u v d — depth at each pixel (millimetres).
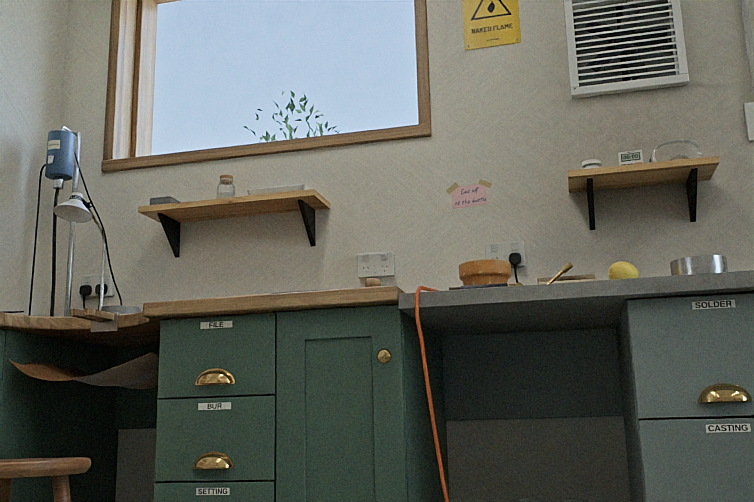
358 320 1858
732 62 2348
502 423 2294
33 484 2166
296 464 1823
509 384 2281
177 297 2633
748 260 2223
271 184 2635
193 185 2706
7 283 2561
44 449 2221
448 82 2556
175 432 1912
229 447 1870
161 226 2704
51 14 2894
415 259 2460
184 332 1961
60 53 2929
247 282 2582
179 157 2722
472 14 2583
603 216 2347
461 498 2279
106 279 2683
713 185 2289
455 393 2313
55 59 2897
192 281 2632
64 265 2765
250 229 2619
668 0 2491
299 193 2425
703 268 1742
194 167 2720
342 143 2584
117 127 2843
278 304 1877
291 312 1903
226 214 2600
